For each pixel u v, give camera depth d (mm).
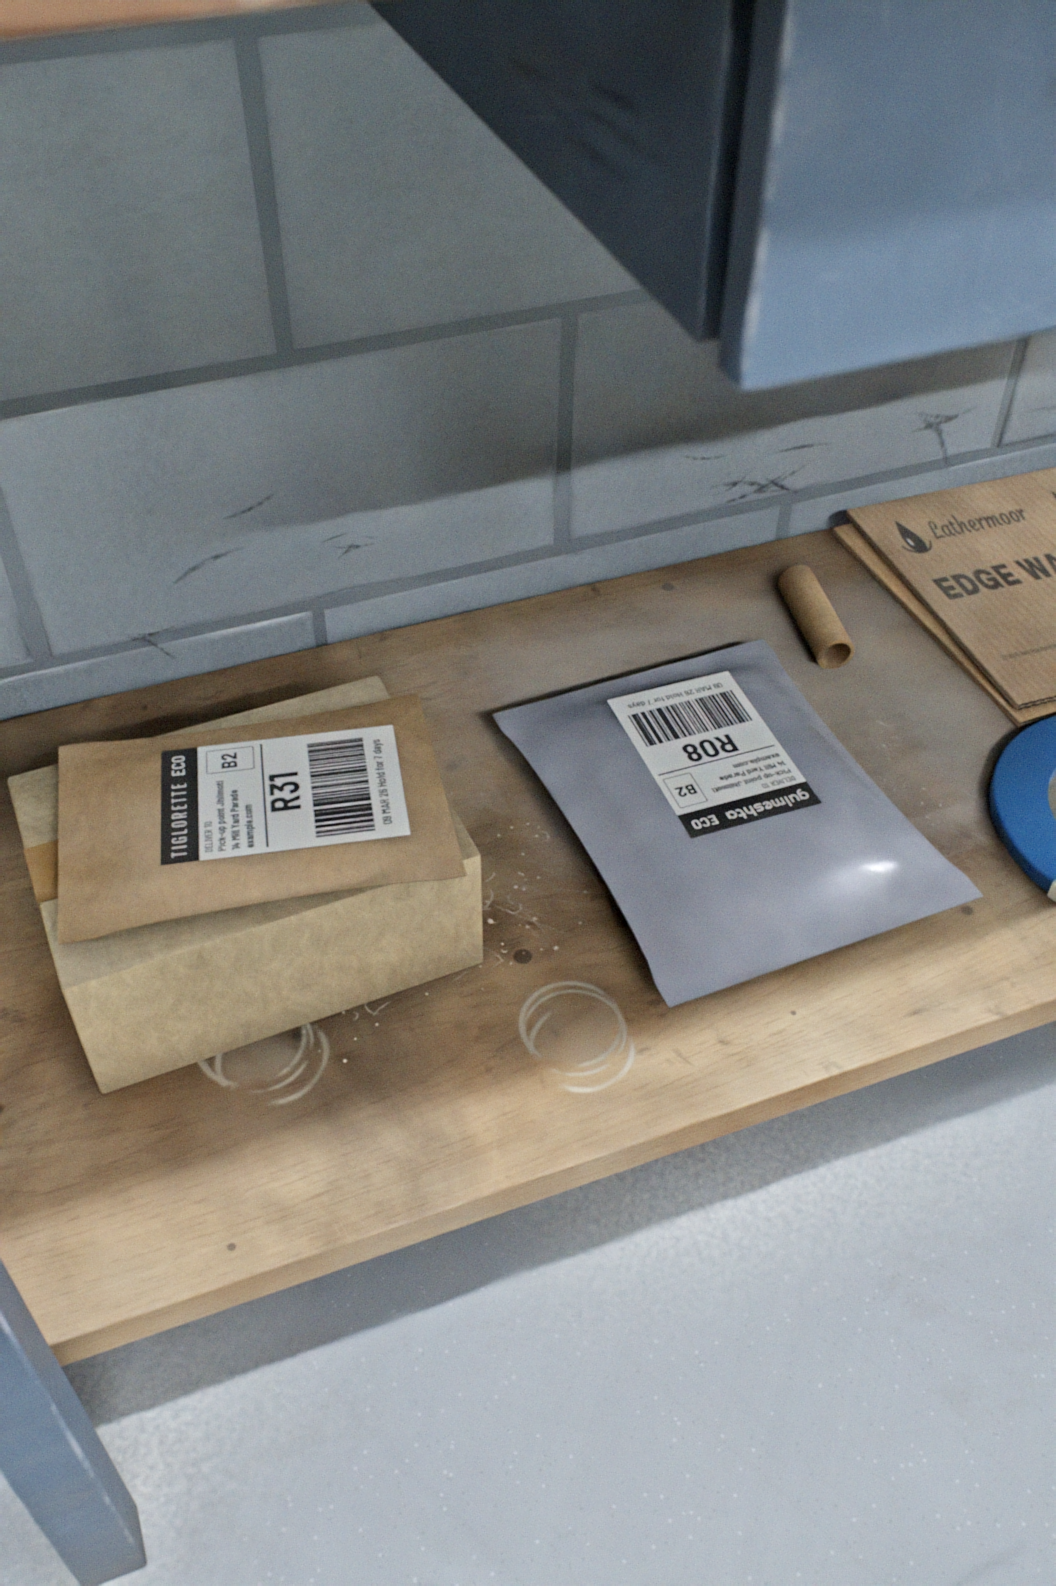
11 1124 867
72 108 871
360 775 895
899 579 1247
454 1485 908
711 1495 904
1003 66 373
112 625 1133
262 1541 885
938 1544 884
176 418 1034
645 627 1212
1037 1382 956
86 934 817
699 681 1073
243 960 851
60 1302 787
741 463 1257
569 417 1160
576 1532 889
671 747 1021
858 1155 1077
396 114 944
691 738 1028
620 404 1167
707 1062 900
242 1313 988
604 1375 958
